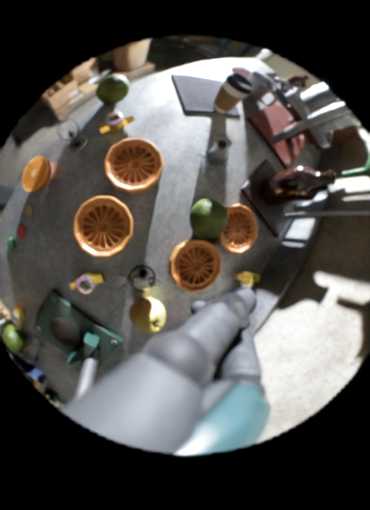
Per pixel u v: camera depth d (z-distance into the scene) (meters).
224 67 0.273
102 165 0.229
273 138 0.314
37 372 0.173
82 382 0.143
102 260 0.247
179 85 0.245
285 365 0.173
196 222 0.236
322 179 0.190
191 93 0.257
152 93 0.233
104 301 0.253
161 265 0.282
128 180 0.234
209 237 0.252
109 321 0.259
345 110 0.096
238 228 0.315
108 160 0.215
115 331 0.264
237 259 0.334
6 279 0.172
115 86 0.157
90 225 0.225
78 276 0.235
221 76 0.275
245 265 0.343
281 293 0.273
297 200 0.251
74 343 0.222
